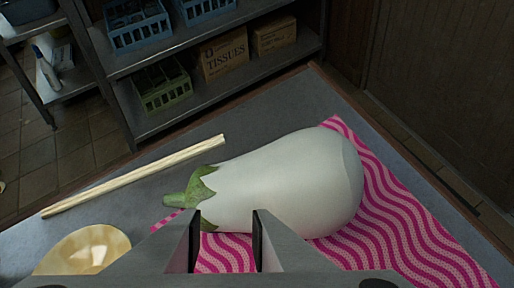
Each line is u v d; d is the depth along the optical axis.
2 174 1.634
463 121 1.313
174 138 0.362
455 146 1.379
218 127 0.365
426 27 1.321
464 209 0.278
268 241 0.113
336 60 1.911
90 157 1.657
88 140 1.738
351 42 1.746
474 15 1.124
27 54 2.378
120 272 0.078
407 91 1.537
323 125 0.351
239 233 0.279
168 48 1.367
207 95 1.665
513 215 1.264
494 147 1.228
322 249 0.264
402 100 1.573
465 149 1.350
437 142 1.462
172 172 0.329
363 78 1.764
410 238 0.263
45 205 0.318
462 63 1.230
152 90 1.631
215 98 1.648
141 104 1.665
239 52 1.746
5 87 2.128
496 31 1.076
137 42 1.367
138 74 1.723
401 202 0.284
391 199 0.287
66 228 0.298
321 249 0.264
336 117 0.357
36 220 0.306
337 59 1.898
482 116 1.230
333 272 0.051
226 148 0.344
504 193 1.244
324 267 0.085
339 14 1.757
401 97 1.581
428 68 1.378
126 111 1.640
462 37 1.195
